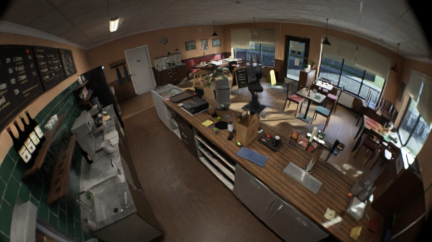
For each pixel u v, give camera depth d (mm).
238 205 1847
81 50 2870
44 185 530
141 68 5543
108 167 1414
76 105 1863
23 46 340
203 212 1810
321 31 3246
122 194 1145
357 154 2077
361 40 2138
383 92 2126
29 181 376
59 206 597
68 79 1666
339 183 940
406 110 1116
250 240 1404
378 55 1803
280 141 1399
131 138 3371
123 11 1611
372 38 1650
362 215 564
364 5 528
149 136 3374
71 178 991
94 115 1987
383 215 806
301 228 928
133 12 1869
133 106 5029
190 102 2359
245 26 5815
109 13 1429
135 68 5375
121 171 1385
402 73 1150
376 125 1694
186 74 6505
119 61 4783
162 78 5879
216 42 7124
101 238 871
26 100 490
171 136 3300
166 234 1546
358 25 1377
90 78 2573
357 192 749
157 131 3517
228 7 2714
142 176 2391
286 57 5050
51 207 497
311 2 1361
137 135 3454
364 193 680
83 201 990
